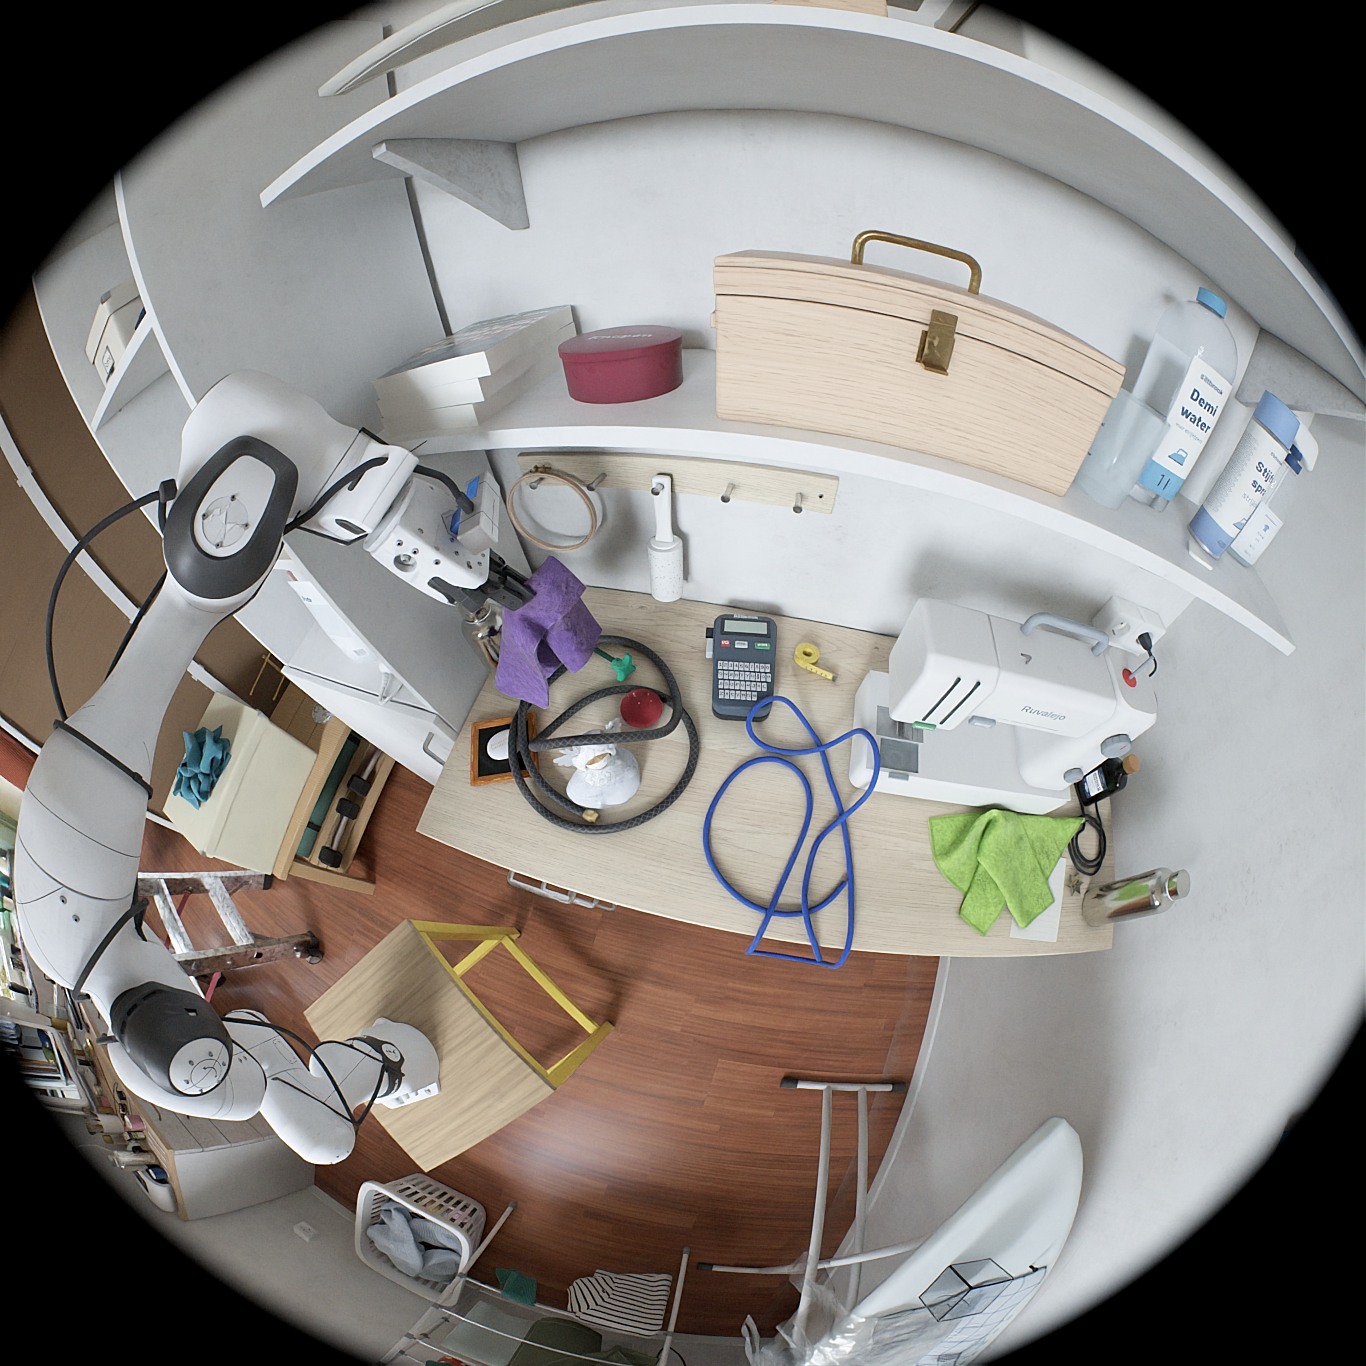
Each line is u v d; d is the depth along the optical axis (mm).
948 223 205
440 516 331
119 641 529
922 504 529
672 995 1067
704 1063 944
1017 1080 474
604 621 821
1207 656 378
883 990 1018
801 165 198
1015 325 163
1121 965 396
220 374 176
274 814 850
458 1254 348
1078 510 248
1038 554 515
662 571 686
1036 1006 562
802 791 629
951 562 594
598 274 356
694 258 325
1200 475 264
